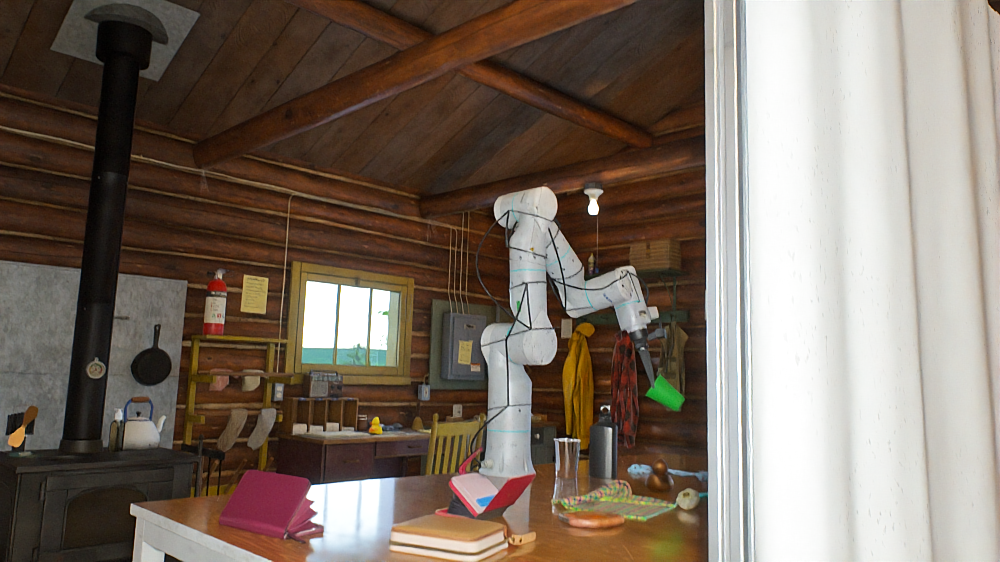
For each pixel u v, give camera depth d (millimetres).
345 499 1584
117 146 3407
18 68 3570
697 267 5181
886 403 765
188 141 4309
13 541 2717
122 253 3967
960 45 1103
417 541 1127
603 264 5790
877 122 808
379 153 4962
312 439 4206
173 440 4118
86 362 3254
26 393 3550
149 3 3444
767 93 644
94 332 3280
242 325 4426
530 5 2451
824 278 676
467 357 5522
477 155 5302
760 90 637
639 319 2312
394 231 5307
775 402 613
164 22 3560
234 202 4469
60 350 3668
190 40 3706
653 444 5283
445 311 5542
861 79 797
